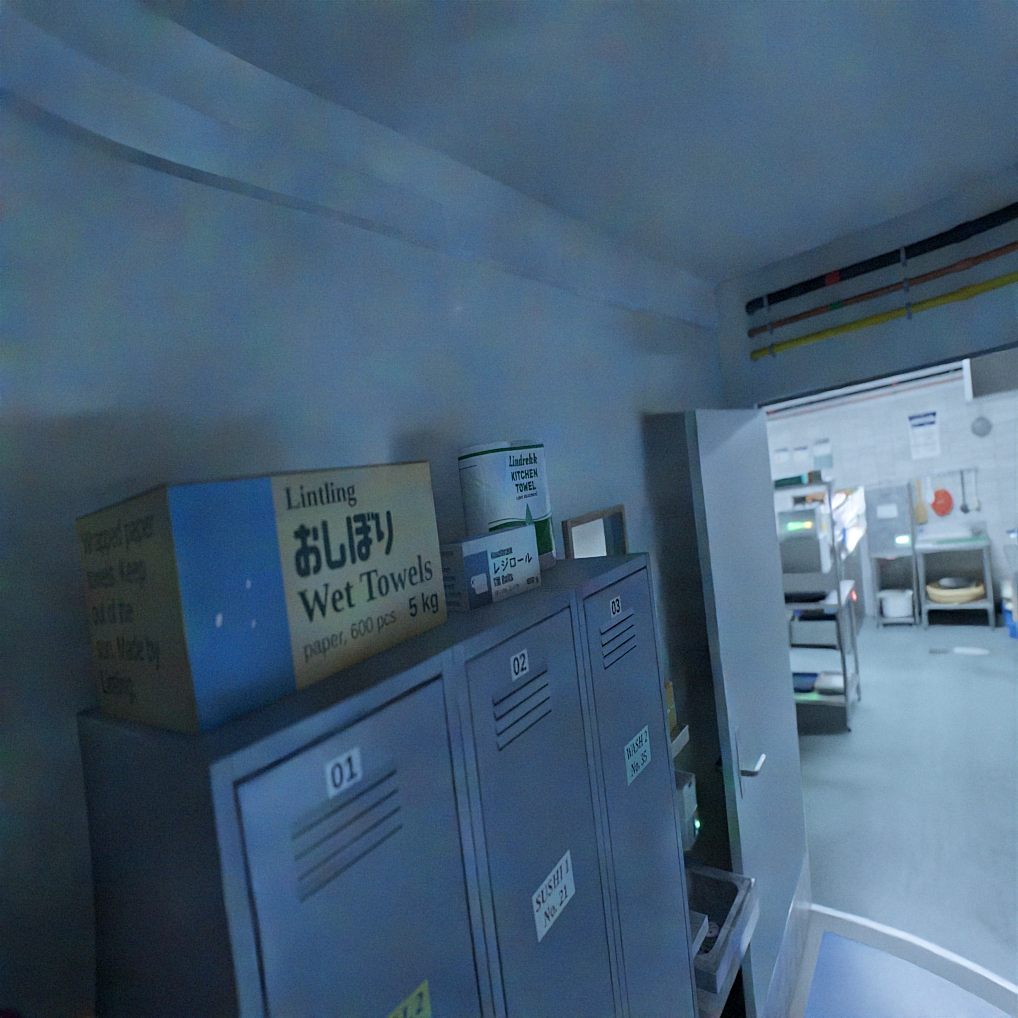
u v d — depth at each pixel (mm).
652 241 2238
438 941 663
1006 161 2200
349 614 726
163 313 883
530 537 1015
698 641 2495
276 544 650
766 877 2302
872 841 3344
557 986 832
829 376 2704
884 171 1997
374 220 1182
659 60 1234
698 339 2772
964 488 6582
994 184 2285
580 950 884
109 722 677
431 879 662
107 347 820
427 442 1304
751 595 2427
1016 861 3106
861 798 3755
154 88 899
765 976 2202
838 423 7366
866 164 1915
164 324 883
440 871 674
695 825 2071
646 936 1051
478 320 1480
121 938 697
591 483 1876
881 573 7205
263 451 998
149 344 864
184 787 521
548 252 1697
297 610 666
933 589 6674
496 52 1124
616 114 1398
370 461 1175
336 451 1113
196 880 525
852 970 2581
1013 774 3757
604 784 975
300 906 535
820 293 2694
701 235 2278
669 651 2254
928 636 6212
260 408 999
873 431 7122
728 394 3010
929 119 1721
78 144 819
